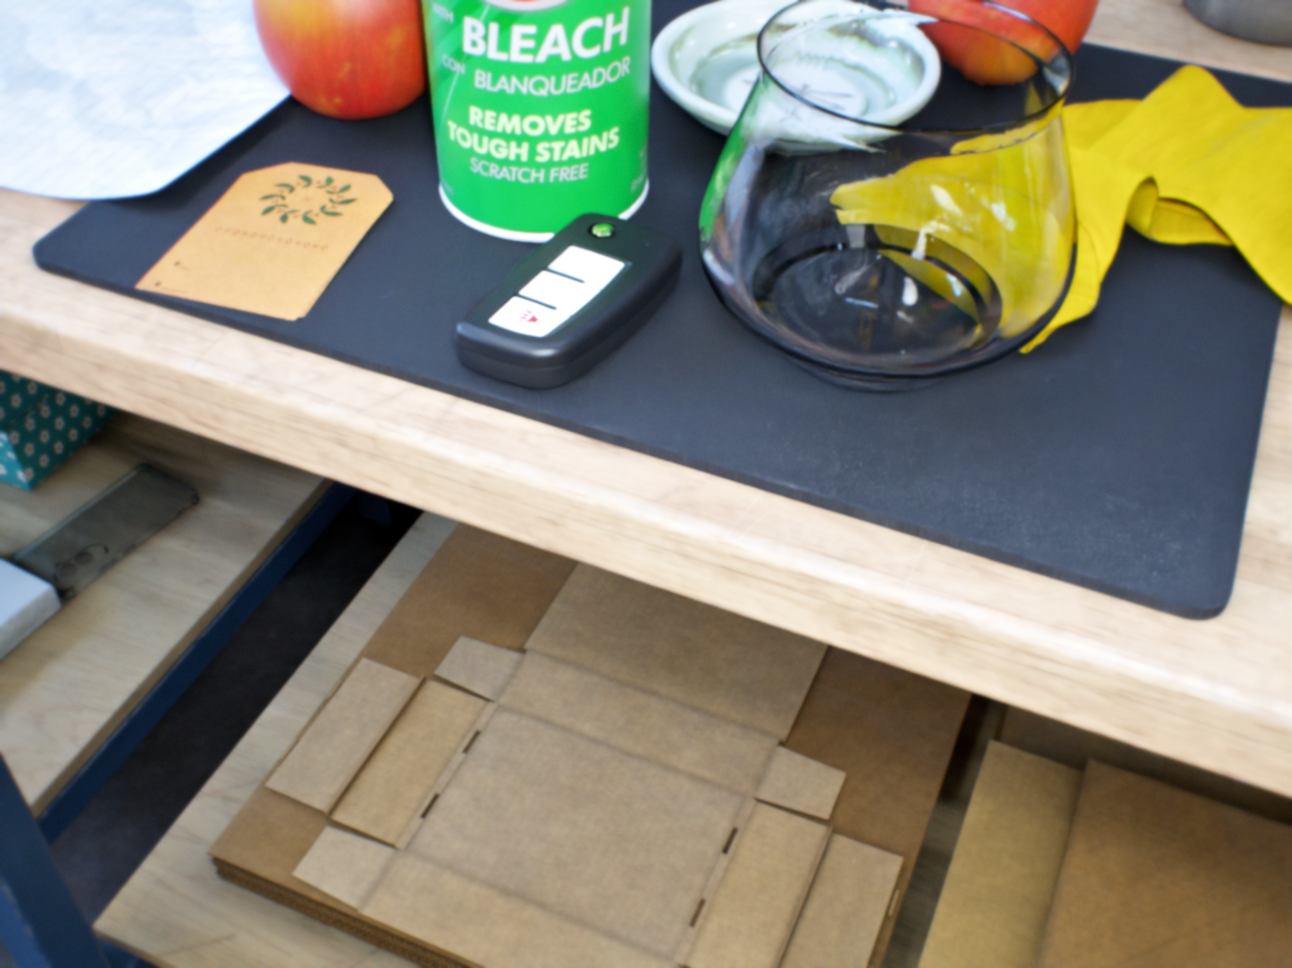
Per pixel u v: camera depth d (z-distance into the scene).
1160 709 0.315
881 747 1.122
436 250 0.418
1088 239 0.410
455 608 1.221
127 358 0.390
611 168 0.413
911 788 1.093
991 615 0.321
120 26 0.529
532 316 0.372
